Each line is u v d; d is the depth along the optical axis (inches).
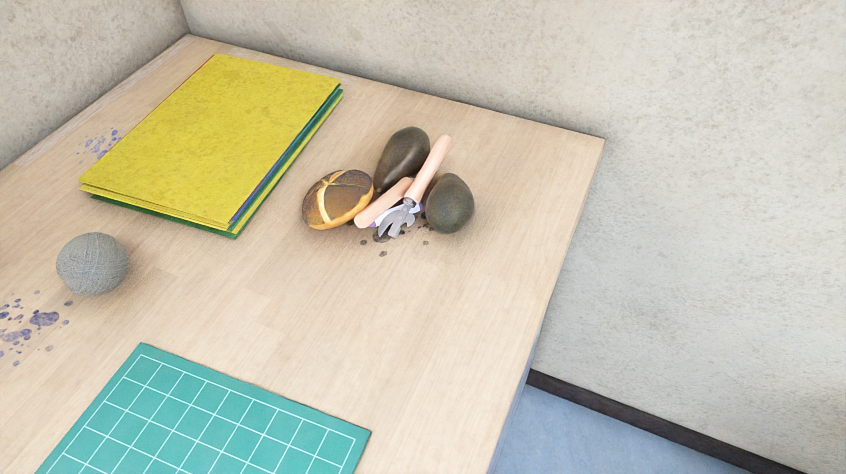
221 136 33.64
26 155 34.64
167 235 30.11
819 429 47.02
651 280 42.83
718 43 28.64
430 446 22.47
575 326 51.15
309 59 41.41
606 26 30.43
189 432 22.90
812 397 44.58
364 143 34.80
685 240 38.67
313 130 35.34
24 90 34.06
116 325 26.46
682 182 35.44
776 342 41.94
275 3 38.98
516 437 58.17
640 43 30.31
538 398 60.91
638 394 54.76
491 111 36.67
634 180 36.88
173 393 24.02
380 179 31.08
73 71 36.59
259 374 24.67
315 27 39.01
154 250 29.44
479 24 33.55
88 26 36.59
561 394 60.25
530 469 56.05
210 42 42.93
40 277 28.41
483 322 26.20
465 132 35.32
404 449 22.41
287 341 25.73
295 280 27.99
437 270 28.24
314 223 28.69
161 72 40.36
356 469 21.94
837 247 34.11
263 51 42.83
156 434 22.87
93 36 37.13
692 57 29.68
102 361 25.23
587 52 31.94
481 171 32.94
